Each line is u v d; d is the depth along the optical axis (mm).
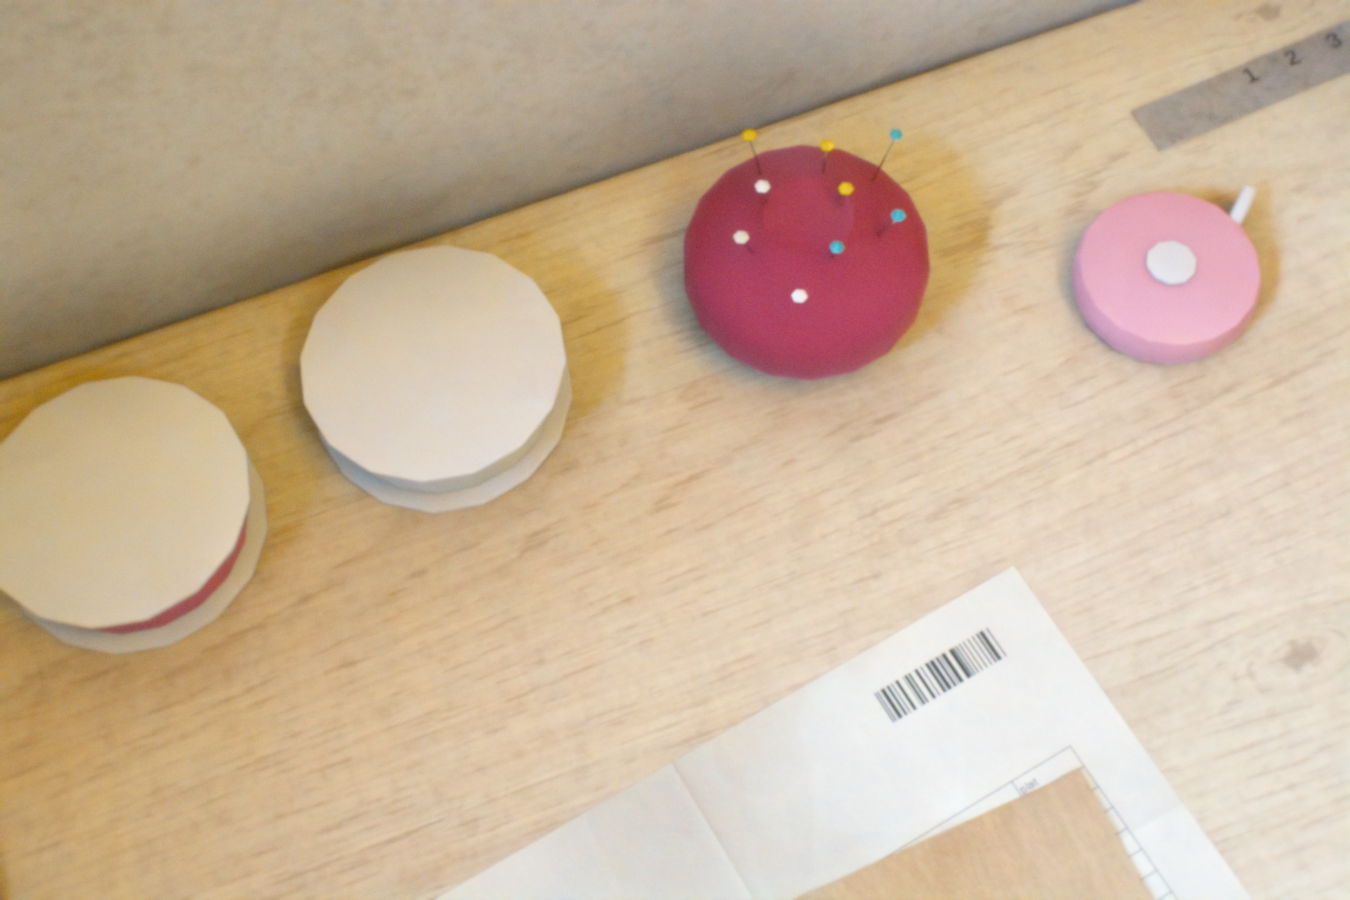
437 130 520
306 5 458
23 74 443
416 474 500
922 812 480
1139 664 496
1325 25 582
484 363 514
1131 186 559
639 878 475
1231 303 525
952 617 502
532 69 512
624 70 527
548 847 479
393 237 556
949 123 570
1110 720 489
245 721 495
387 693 497
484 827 481
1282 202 555
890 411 529
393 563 513
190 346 543
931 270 548
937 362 535
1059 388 531
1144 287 528
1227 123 568
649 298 547
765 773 485
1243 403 528
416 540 516
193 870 478
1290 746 486
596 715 493
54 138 466
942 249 551
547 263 552
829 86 572
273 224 529
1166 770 484
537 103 526
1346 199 555
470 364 514
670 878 474
